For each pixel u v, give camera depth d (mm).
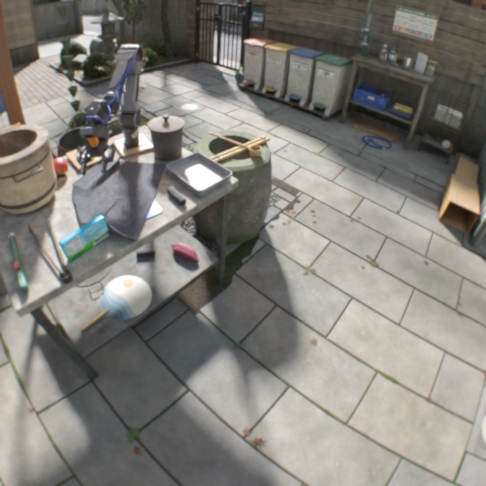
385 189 2219
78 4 8546
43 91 3904
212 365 1075
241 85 4038
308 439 792
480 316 1169
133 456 706
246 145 1552
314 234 1788
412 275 1478
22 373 895
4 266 672
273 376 1036
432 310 1260
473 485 453
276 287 1445
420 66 2584
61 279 656
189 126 3017
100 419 812
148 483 623
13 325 1082
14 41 5282
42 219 853
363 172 2424
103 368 1005
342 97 3388
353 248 1683
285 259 1610
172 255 1322
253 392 975
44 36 8543
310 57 3161
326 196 2123
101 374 980
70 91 1697
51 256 733
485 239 1685
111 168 1103
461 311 1222
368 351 1110
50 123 2974
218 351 1134
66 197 959
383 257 1611
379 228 1832
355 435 782
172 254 1327
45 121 3017
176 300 1351
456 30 2320
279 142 2810
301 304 1354
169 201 985
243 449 768
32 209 853
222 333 1216
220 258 1329
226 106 3526
